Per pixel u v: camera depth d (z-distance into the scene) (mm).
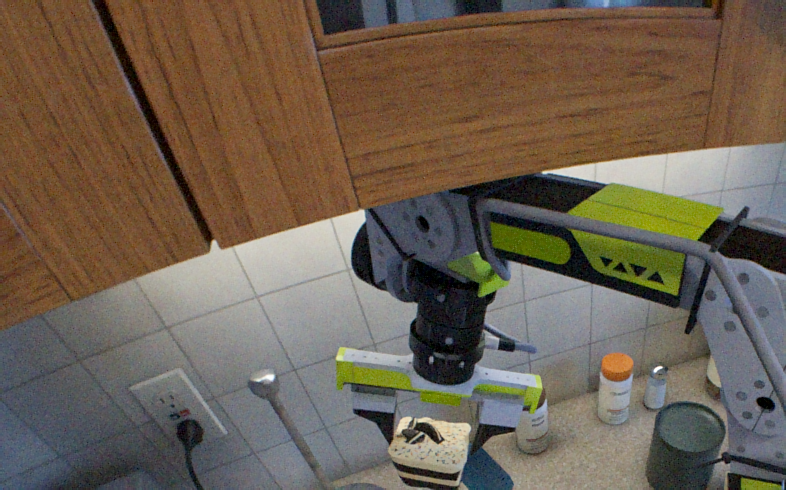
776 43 233
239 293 487
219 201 187
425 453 463
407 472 467
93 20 121
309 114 179
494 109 210
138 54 136
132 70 147
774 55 238
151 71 142
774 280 217
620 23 200
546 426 749
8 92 122
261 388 467
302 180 197
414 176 218
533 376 461
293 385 600
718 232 249
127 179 163
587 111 228
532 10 186
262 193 193
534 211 240
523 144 228
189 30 138
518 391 452
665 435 659
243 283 482
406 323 611
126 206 169
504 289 638
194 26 138
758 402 276
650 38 210
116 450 539
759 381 259
